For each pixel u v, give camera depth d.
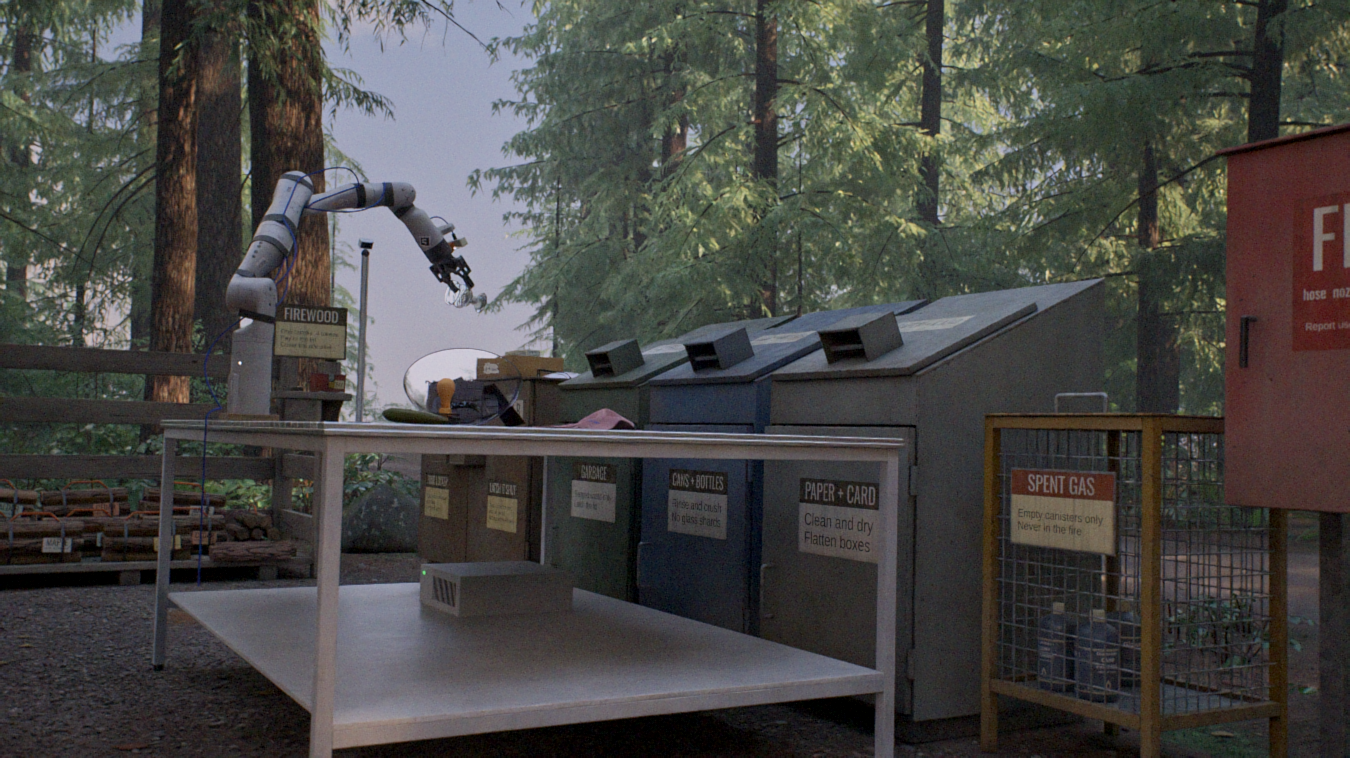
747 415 3.654
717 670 2.719
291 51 9.680
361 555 7.159
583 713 2.378
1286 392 2.468
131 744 2.840
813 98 19.705
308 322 6.000
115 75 18.538
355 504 7.364
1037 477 2.857
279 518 6.726
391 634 3.083
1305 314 2.442
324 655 2.134
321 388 5.880
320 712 2.129
